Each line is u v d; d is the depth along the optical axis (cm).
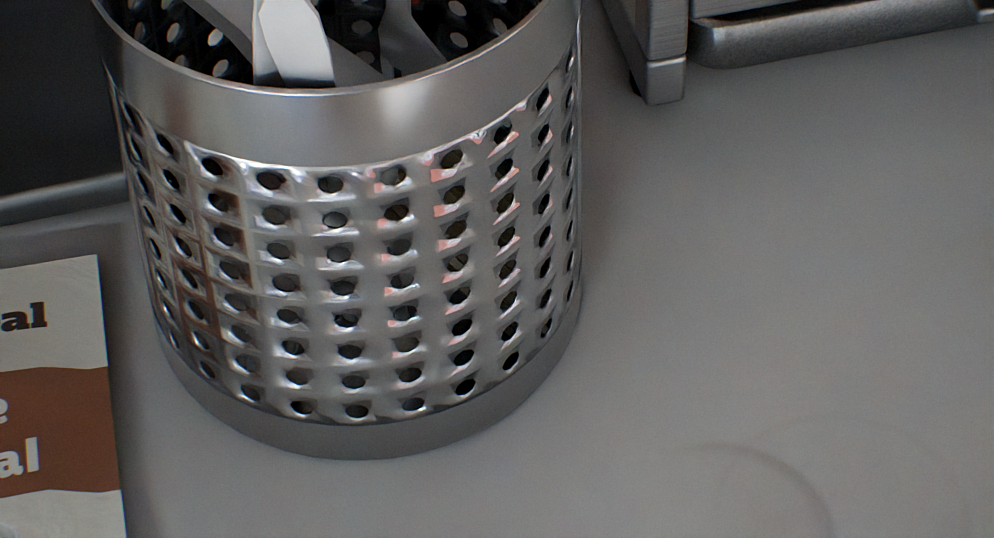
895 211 60.1
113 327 58.0
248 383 53.4
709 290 58.3
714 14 59.9
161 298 54.1
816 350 56.9
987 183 60.7
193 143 47.8
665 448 55.0
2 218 60.1
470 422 54.7
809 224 59.8
